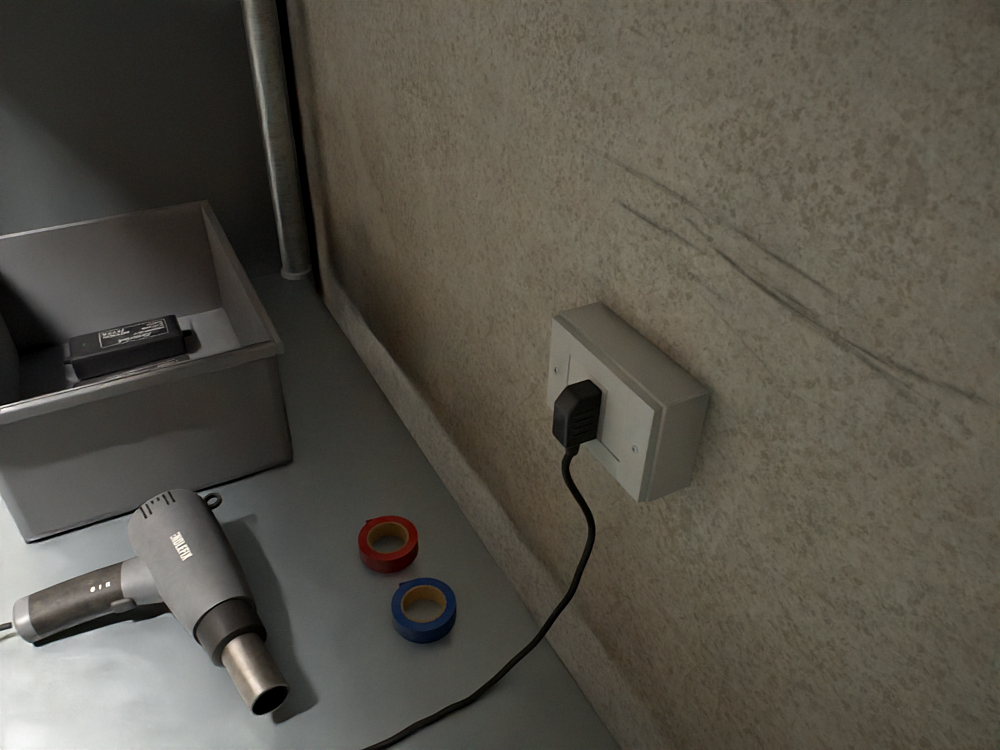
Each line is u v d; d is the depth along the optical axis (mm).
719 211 422
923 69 298
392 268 979
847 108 333
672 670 606
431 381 960
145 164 1117
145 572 684
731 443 466
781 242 388
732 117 395
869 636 405
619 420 497
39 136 1032
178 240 1056
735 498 477
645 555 597
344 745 611
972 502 329
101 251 1014
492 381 781
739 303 427
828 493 405
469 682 659
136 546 701
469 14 617
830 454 396
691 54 409
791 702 480
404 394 1085
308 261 1328
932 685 375
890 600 385
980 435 318
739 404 450
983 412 314
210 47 1074
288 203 1150
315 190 1235
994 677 342
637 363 493
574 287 585
